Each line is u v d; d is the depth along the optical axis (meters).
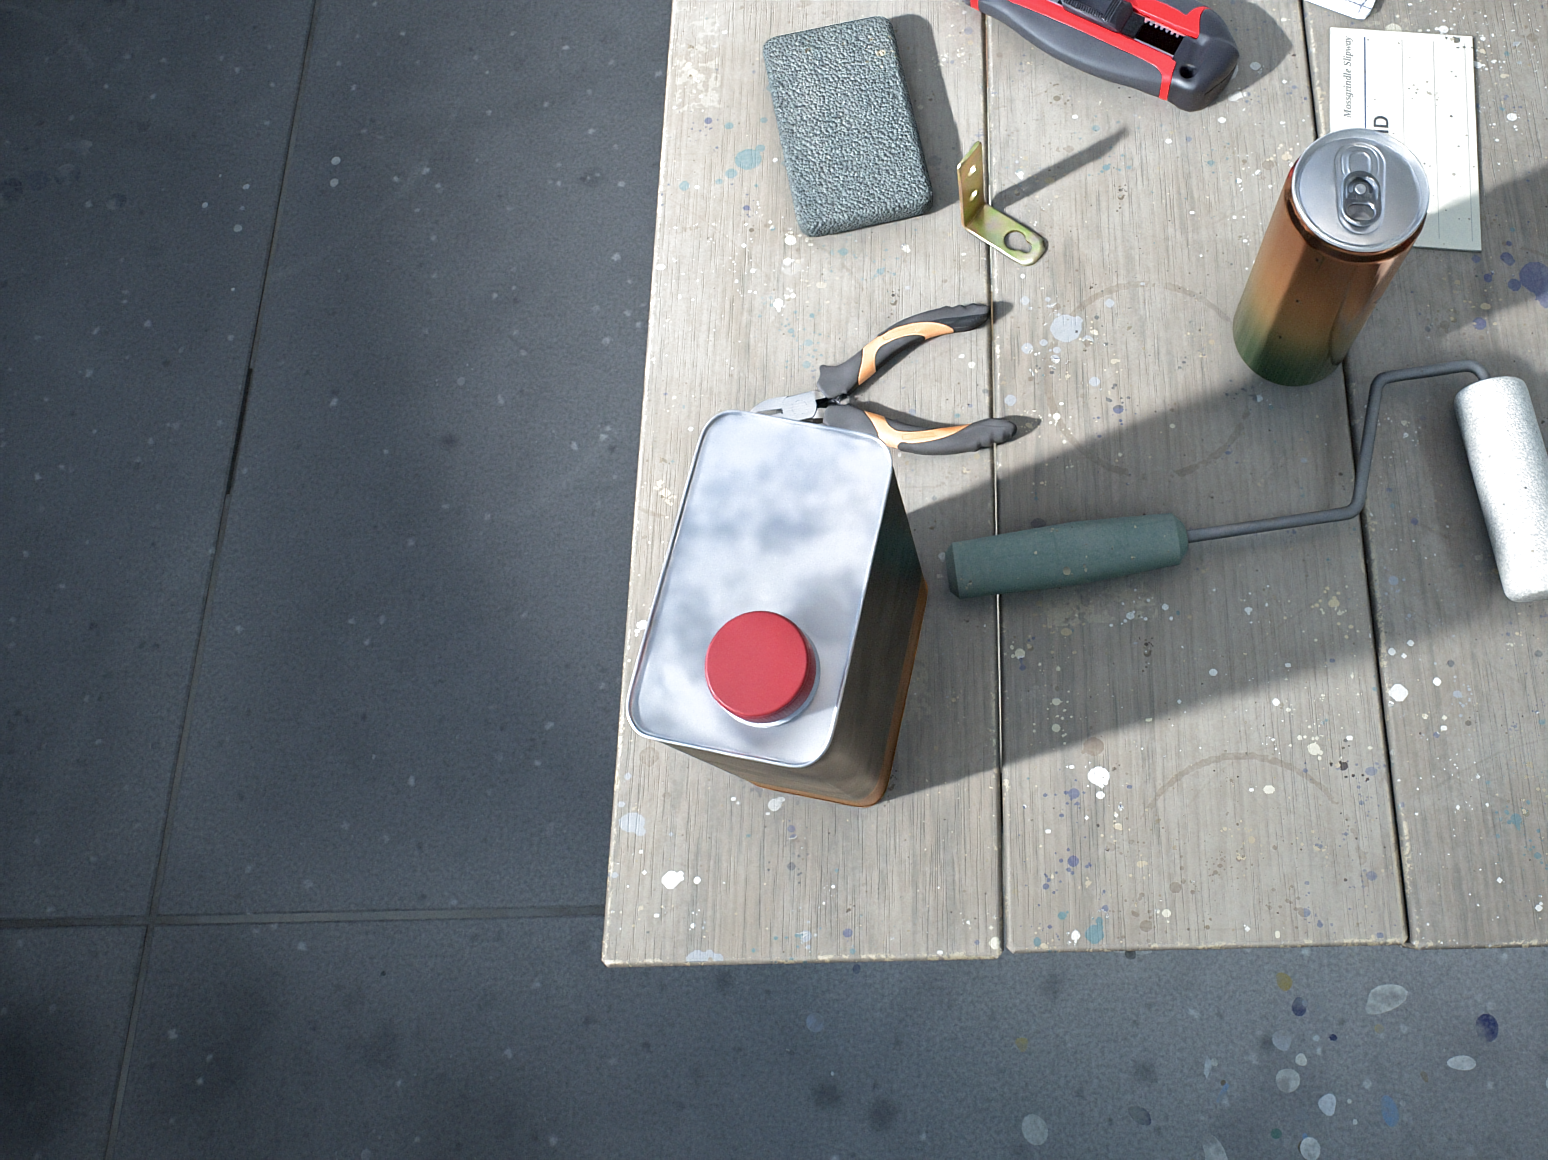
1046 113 0.698
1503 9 0.716
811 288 0.666
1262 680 0.598
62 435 1.602
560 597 1.529
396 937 1.409
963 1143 1.338
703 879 0.573
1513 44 0.708
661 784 0.586
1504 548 0.593
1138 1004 1.380
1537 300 0.659
